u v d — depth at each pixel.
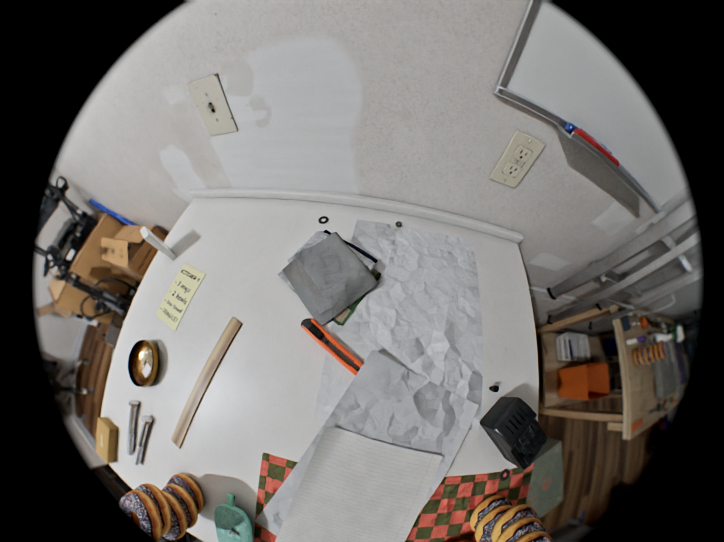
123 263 0.506
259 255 0.379
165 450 0.182
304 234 0.408
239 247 0.386
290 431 0.244
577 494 0.566
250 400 0.259
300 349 0.305
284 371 0.286
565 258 0.455
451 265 0.394
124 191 0.428
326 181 0.410
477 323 0.340
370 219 0.436
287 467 0.215
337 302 0.326
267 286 0.350
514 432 0.197
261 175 0.404
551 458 0.564
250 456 0.215
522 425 0.199
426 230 0.432
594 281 0.503
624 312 0.422
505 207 0.373
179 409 0.227
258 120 0.271
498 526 0.122
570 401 0.810
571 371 0.793
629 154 0.131
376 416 0.264
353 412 0.265
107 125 0.170
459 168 0.322
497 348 0.319
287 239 0.400
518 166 0.270
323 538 0.156
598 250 0.370
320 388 0.279
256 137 0.307
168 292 0.324
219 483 0.180
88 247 0.451
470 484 0.207
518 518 0.117
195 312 0.314
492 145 0.259
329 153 0.341
